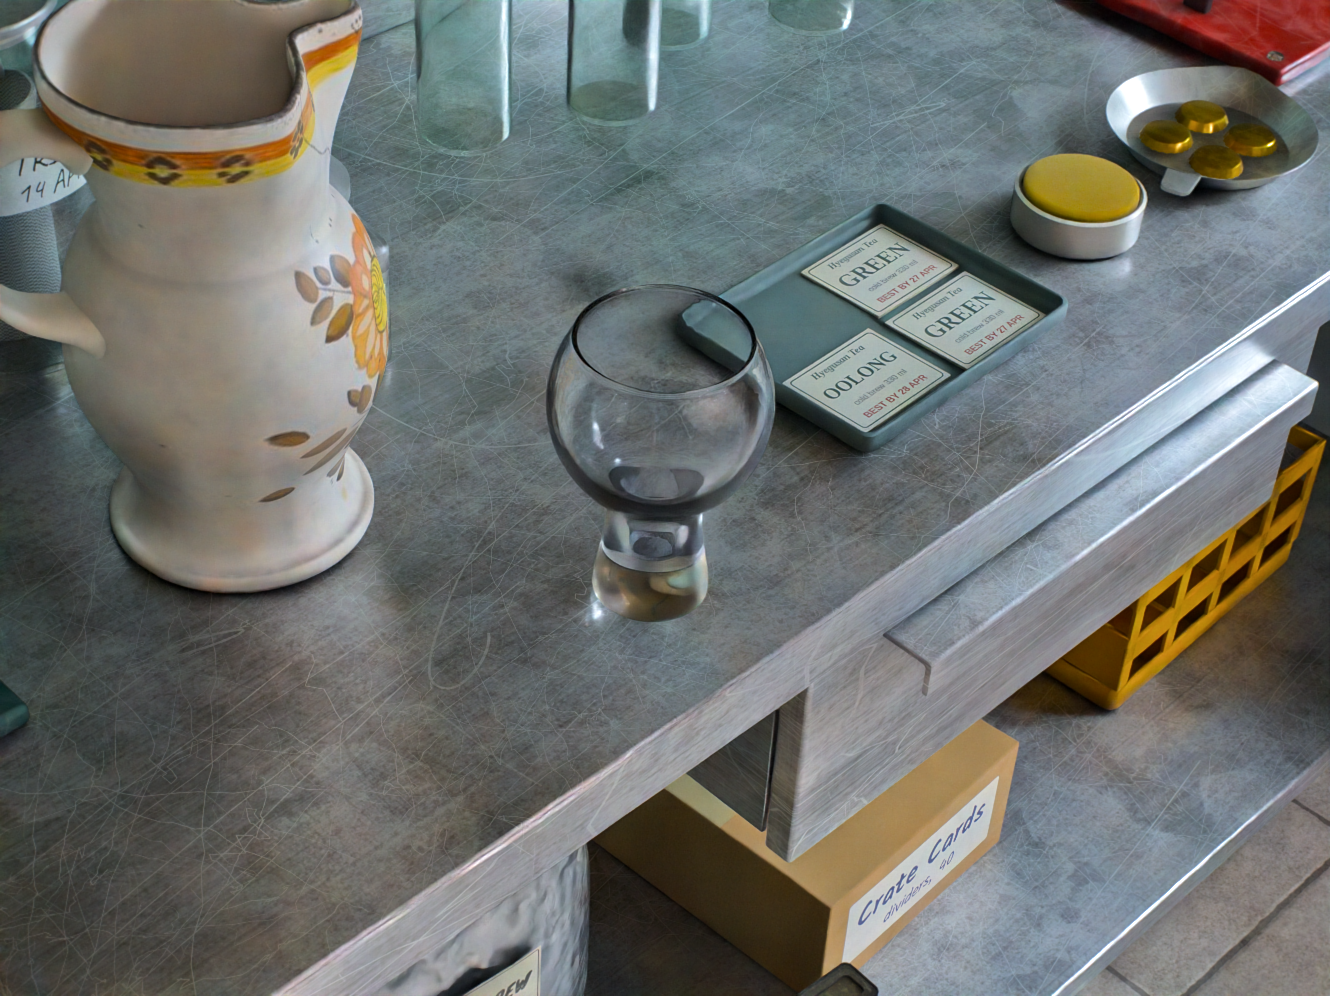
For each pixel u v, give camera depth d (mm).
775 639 1137
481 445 1239
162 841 1022
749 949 1836
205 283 1032
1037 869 1924
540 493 1212
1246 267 1401
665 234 1399
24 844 1017
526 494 1211
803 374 1290
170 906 995
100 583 1145
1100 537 1283
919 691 1290
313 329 1054
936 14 1620
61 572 1149
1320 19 1611
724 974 1827
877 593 1178
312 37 1030
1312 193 1467
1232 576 2188
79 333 1045
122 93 1071
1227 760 2029
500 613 1142
